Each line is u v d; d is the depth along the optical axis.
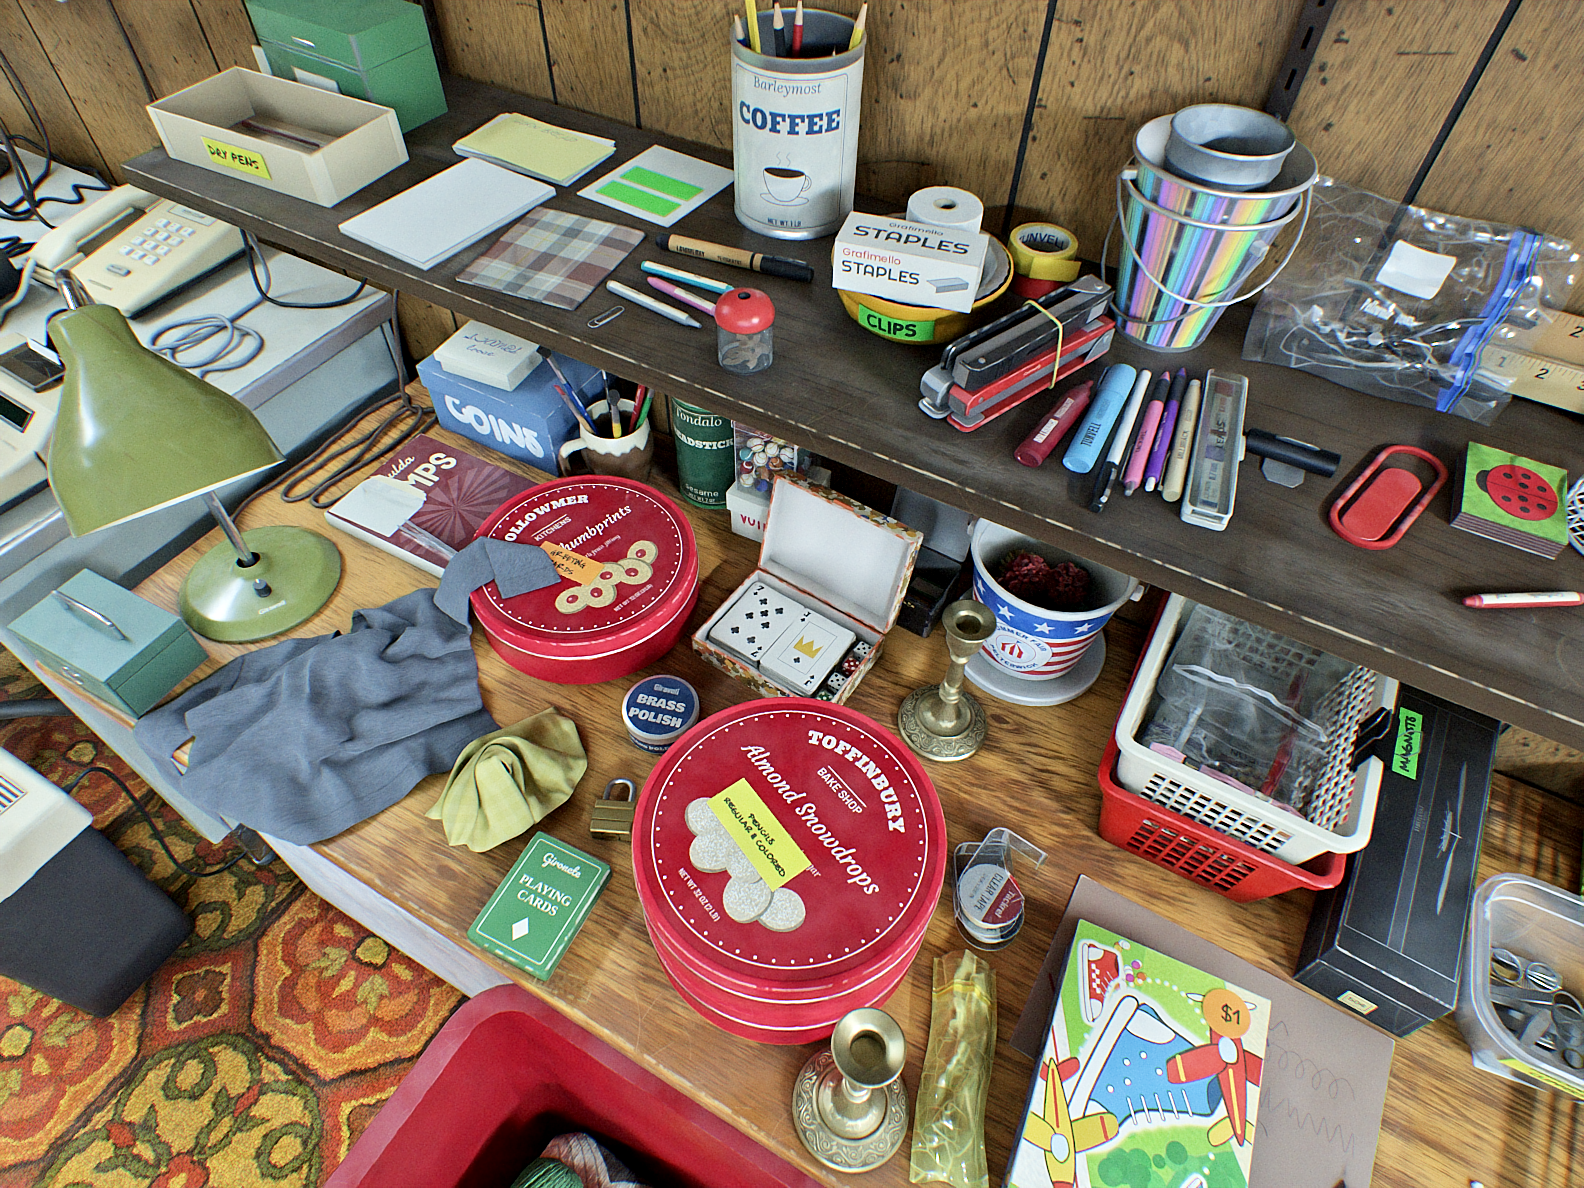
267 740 0.900
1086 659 0.996
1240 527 0.579
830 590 1.023
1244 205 0.587
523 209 0.801
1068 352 0.651
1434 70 0.598
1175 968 0.735
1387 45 0.602
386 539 1.067
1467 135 0.612
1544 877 0.859
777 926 0.673
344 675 0.938
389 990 1.391
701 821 0.724
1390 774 0.836
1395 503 0.592
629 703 0.920
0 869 1.095
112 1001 1.346
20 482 0.975
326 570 1.043
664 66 0.872
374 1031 1.355
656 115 0.913
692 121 0.897
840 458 0.634
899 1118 0.709
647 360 0.674
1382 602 0.542
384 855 0.848
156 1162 1.245
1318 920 0.801
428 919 0.813
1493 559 0.566
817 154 0.734
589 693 0.965
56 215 1.373
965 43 0.728
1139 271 0.656
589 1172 1.031
